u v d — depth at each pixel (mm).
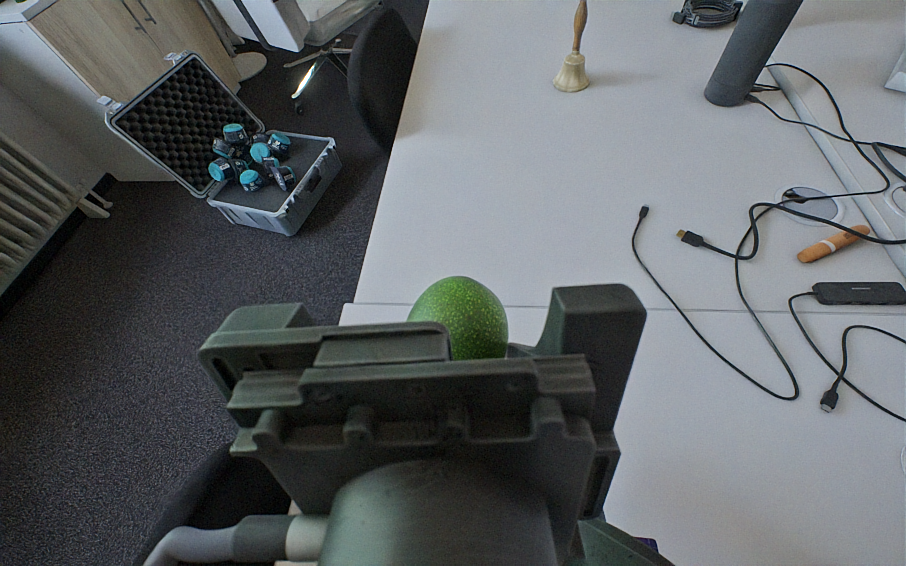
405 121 835
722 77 706
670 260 569
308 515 98
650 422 448
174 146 1549
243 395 82
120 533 1124
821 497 392
